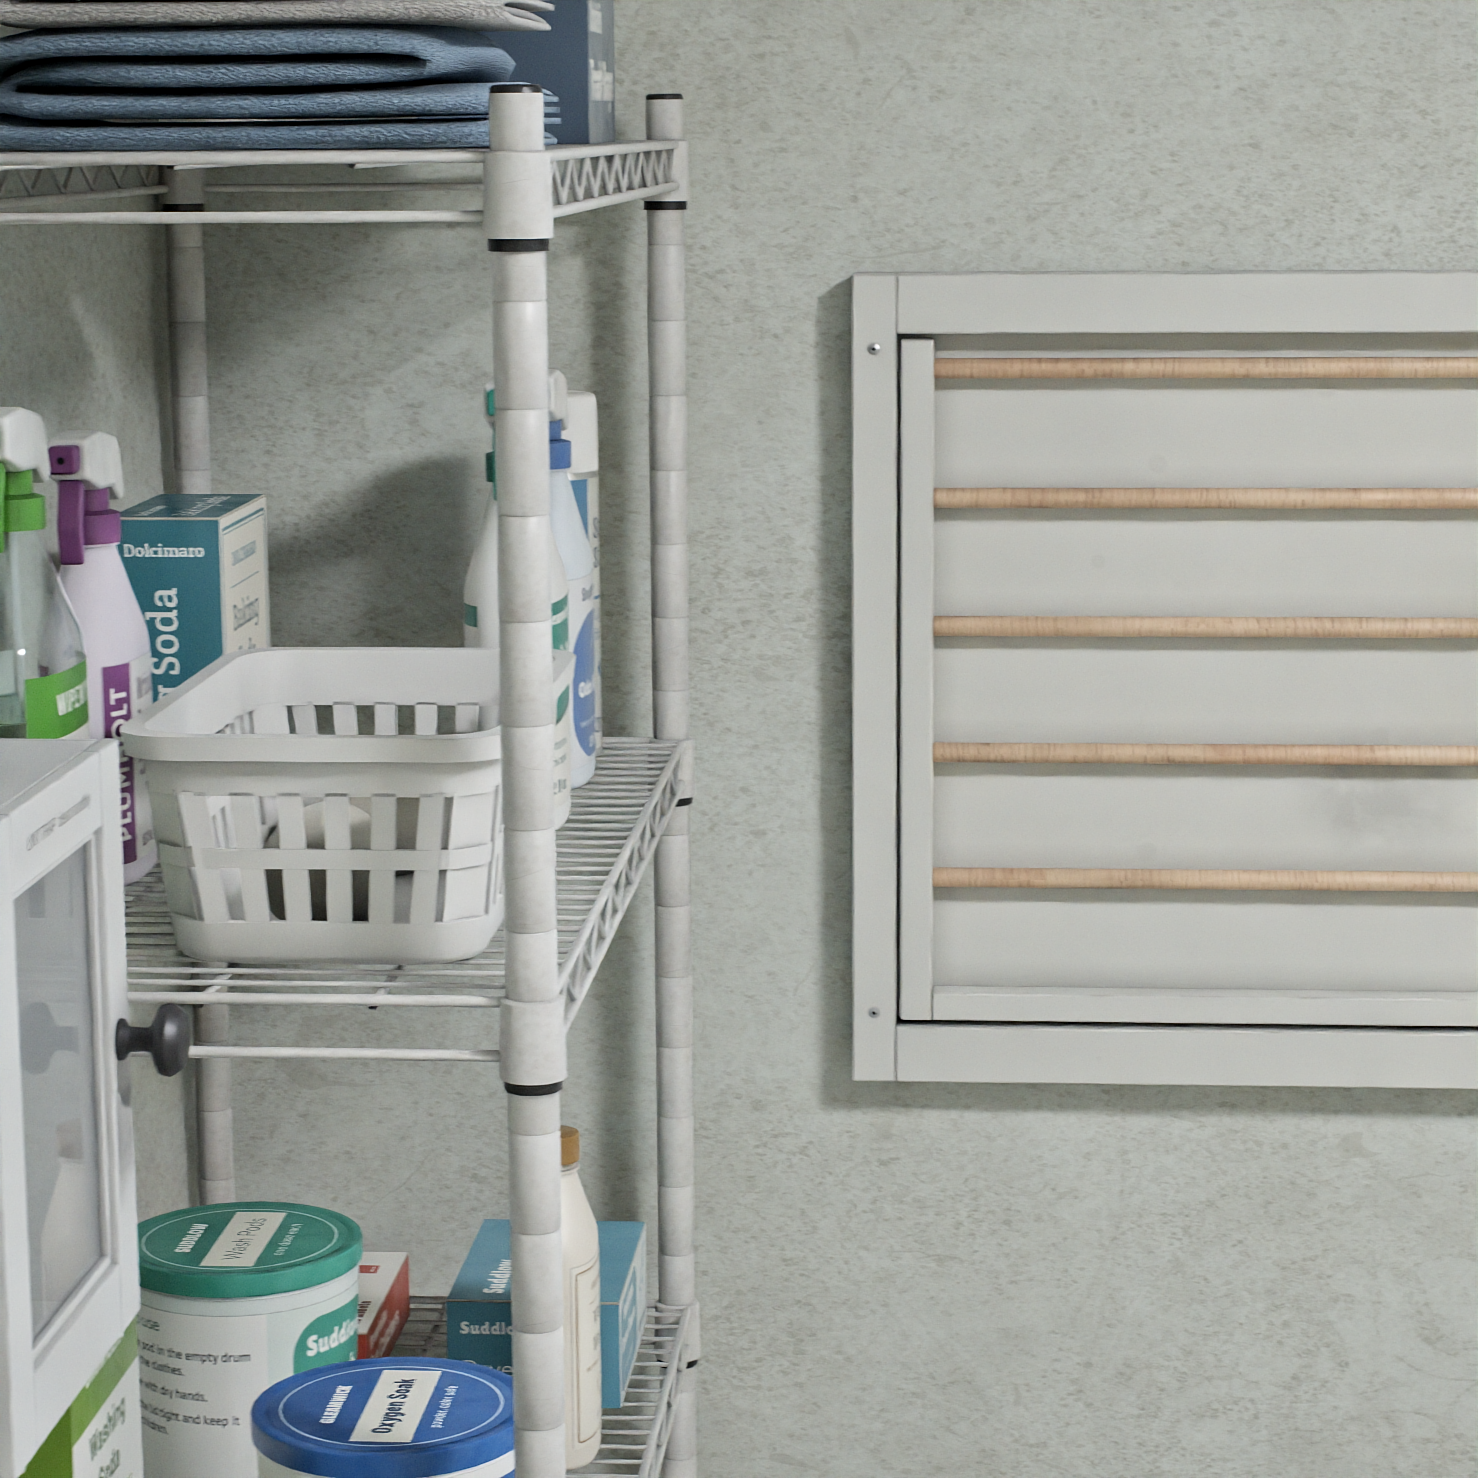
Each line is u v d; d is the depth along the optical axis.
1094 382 2.410
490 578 2.059
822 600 2.457
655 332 2.366
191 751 1.738
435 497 2.465
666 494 2.383
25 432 1.789
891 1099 2.517
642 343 2.436
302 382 2.458
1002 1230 2.527
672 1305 2.484
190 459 2.404
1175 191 2.390
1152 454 2.415
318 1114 2.551
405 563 2.475
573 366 2.442
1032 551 2.433
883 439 2.399
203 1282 2.079
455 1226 2.558
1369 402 2.398
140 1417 1.961
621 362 2.439
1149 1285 2.526
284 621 2.489
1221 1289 2.523
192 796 1.753
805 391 2.433
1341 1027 2.459
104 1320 1.643
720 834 2.492
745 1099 2.525
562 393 2.232
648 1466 2.194
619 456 2.451
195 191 2.373
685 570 2.399
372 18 1.743
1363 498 2.387
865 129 2.399
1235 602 2.429
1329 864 2.456
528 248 1.636
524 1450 1.742
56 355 2.149
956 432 2.423
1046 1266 2.530
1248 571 2.424
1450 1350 2.518
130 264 2.329
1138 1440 2.547
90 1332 1.617
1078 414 2.414
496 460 1.665
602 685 2.480
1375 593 2.420
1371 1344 2.522
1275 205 2.387
